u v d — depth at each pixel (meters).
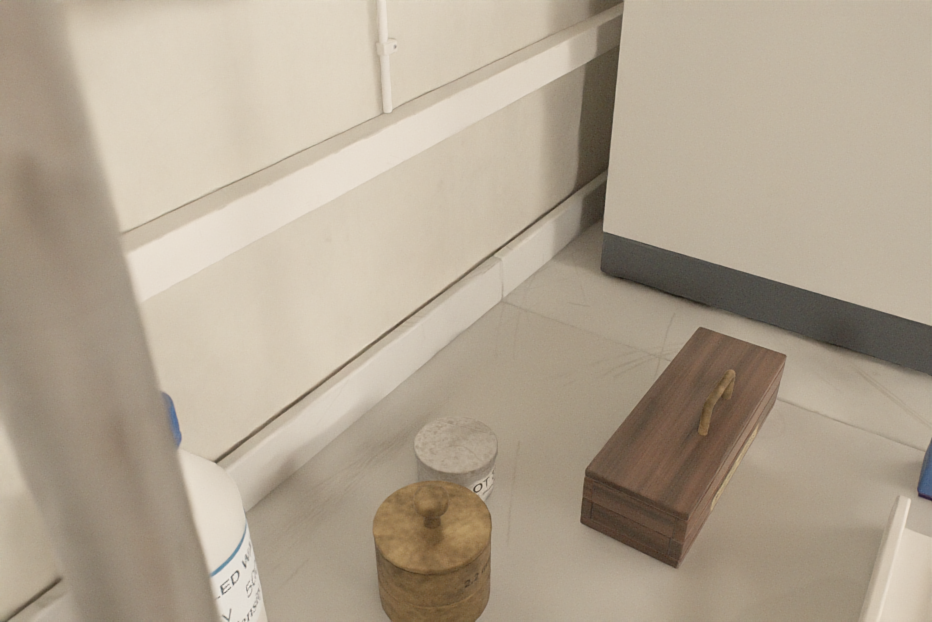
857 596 0.497
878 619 0.449
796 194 0.655
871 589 0.466
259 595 0.442
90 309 0.108
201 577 0.145
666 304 0.762
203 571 0.146
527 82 0.672
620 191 0.744
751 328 0.730
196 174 0.452
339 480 0.578
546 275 0.806
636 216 0.747
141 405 0.120
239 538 0.407
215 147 0.457
